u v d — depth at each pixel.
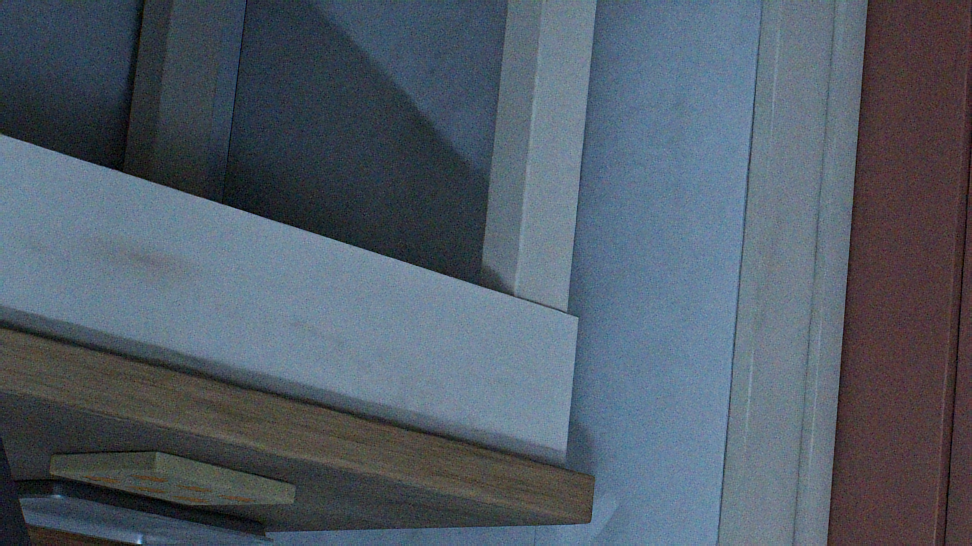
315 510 2.247
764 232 2.227
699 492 2.212
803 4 2.287
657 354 2.270
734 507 2.186
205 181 2.645
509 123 2.229
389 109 2.537
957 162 2.251
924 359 2.231
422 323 2.093
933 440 2.209
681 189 2.290
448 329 2.115
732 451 2.199
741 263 2.234
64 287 1.828
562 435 2.212
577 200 2.251
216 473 2.020
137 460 1.979
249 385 1.952
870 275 2.283
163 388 1.855
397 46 2.548
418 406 2.085
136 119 2.538
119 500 2.224
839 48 2.309
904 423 2.231
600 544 2.267
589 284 2.334
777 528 2.219
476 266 2.424
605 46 2.379
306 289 2.001
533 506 2.140
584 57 2.267
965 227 2.249
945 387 2.214
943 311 2.229
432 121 2.497
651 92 2.334
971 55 2.271
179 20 2.544
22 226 1.804
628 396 2.280
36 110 2.491
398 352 2.071
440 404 2.104
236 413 1.905
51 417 1.858
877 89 2.319
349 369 2.030
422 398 2.089
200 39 2.563
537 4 2.237
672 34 2.333
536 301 2.204
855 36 2.323
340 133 2.573
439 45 2.512
